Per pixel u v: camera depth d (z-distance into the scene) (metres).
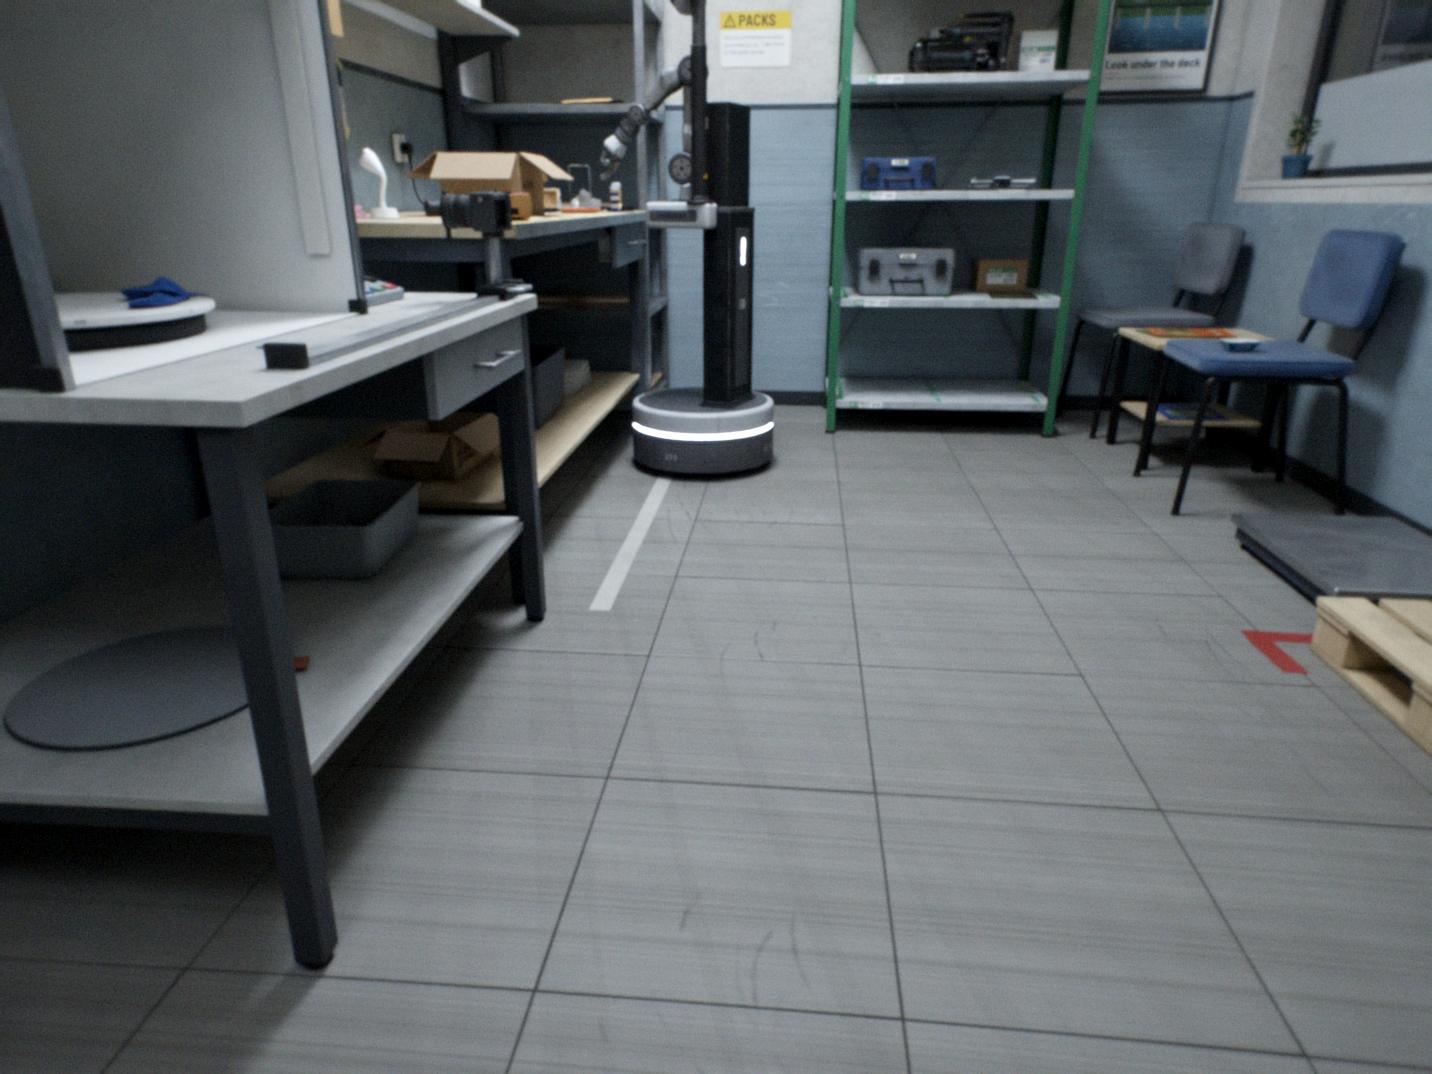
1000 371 4.318
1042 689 1.887
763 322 4.343
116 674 1.415
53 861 1.409
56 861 1.409
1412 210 2.713
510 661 1.999
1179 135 3.930
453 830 1.467
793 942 1.247
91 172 1.579
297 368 1.108
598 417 3.050
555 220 2.283
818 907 1.308
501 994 1.168
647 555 2.589
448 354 1.548
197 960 1.225
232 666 1.437
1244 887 1.352
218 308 1.636
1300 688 1.894
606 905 1.312
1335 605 1.973
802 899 1.322
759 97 4.028
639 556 2.582
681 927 1.272
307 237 1.570
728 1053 1.088
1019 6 3.828
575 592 2.346
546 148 4.178
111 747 1.238
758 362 4.408
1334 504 3.014
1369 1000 1.168
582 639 2.096
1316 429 3.152
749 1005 1.152
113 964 1.223
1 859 1.415
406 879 1.363
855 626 2.164
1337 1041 1.112
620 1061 1.078
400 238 2.022
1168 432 3.931
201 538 1.996
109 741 1.242
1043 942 1.249
